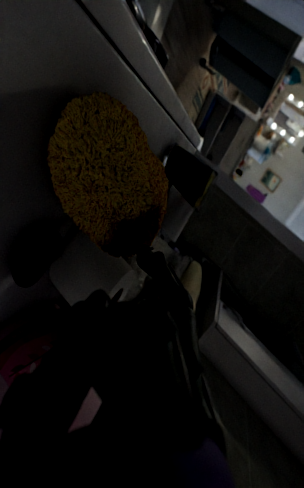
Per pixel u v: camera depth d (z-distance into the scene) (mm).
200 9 1629
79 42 157
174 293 112
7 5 113
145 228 200
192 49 1836
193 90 2309
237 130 2884
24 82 139
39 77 145
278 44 1461
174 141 434
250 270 1294
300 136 4108
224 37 1721
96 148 160
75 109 161
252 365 765
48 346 263
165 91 300
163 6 1268
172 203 543
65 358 74
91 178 166
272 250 1218
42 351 253
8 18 116
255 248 1257
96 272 262
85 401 252
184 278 511
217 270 1390
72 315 87
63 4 135
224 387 789
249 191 4474
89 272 261
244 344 809
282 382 784
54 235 211
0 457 63
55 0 130
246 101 4435
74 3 141
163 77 278
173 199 543
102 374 61
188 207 546
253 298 1318
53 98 162
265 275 1260
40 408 67
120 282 275
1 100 133
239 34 1607
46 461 51
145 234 207
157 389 52
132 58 212
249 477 589
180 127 423
